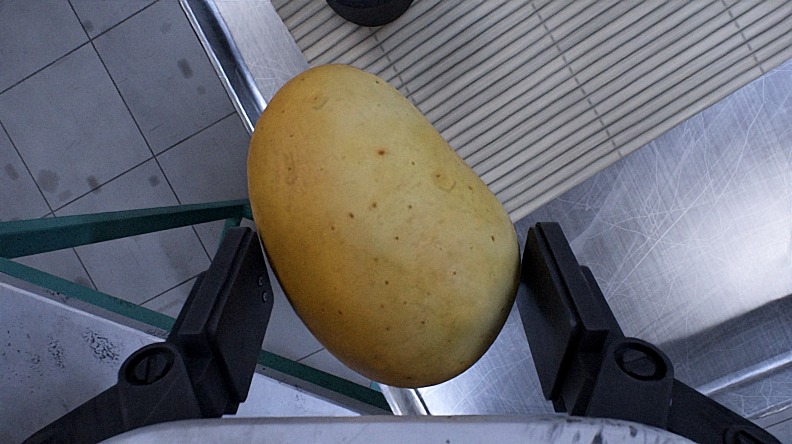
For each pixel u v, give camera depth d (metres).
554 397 0.111
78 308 0.325
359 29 0.233
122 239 1.108
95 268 1.122
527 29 0.227
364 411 0.317
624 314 0.243
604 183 0.236
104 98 1.071
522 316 0.133
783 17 0.217
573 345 0.098
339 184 0.108
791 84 0.224
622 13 0.223
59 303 0.324
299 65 0.241
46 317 0.325
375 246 0.106
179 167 1.076
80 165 1.095
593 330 0.093
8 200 1.119
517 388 0.252
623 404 0.082
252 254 0.123
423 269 0.106
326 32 0.234
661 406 0.082
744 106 0.227
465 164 0.124
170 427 0.066
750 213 0.232
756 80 0.225
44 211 1.115
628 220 0.237
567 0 0.224
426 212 0.107
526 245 0.128
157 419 0.082
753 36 0.219
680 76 0.224
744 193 0.231
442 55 0.231
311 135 0.110
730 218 0.233
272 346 1.110
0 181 1.115
